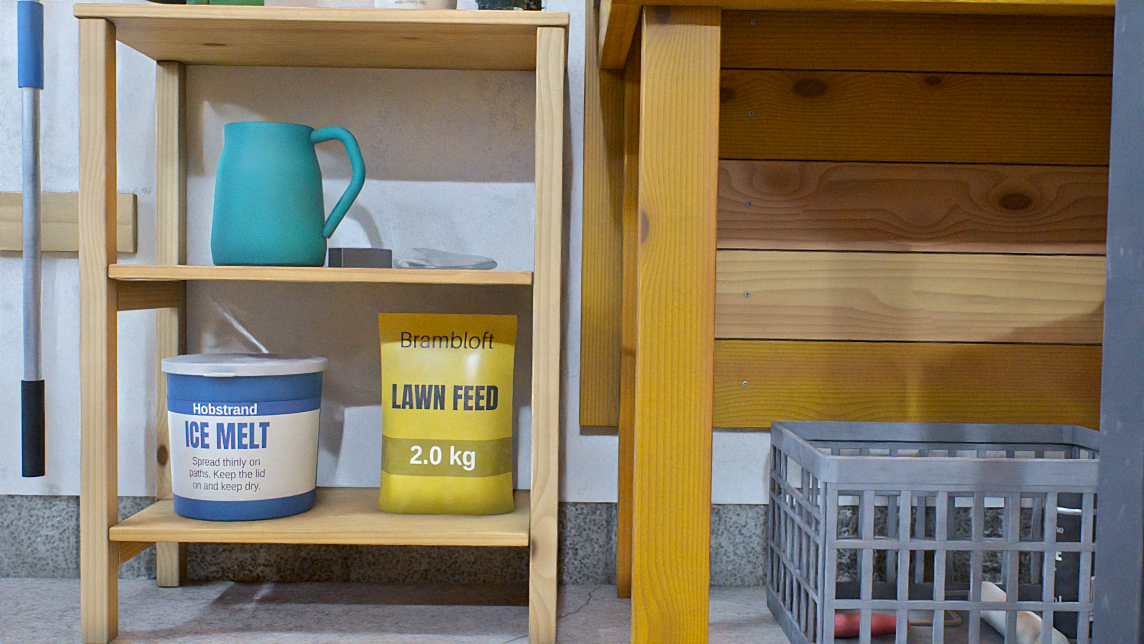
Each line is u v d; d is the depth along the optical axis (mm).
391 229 1655
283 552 1680
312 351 1661
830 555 1266
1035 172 1645
